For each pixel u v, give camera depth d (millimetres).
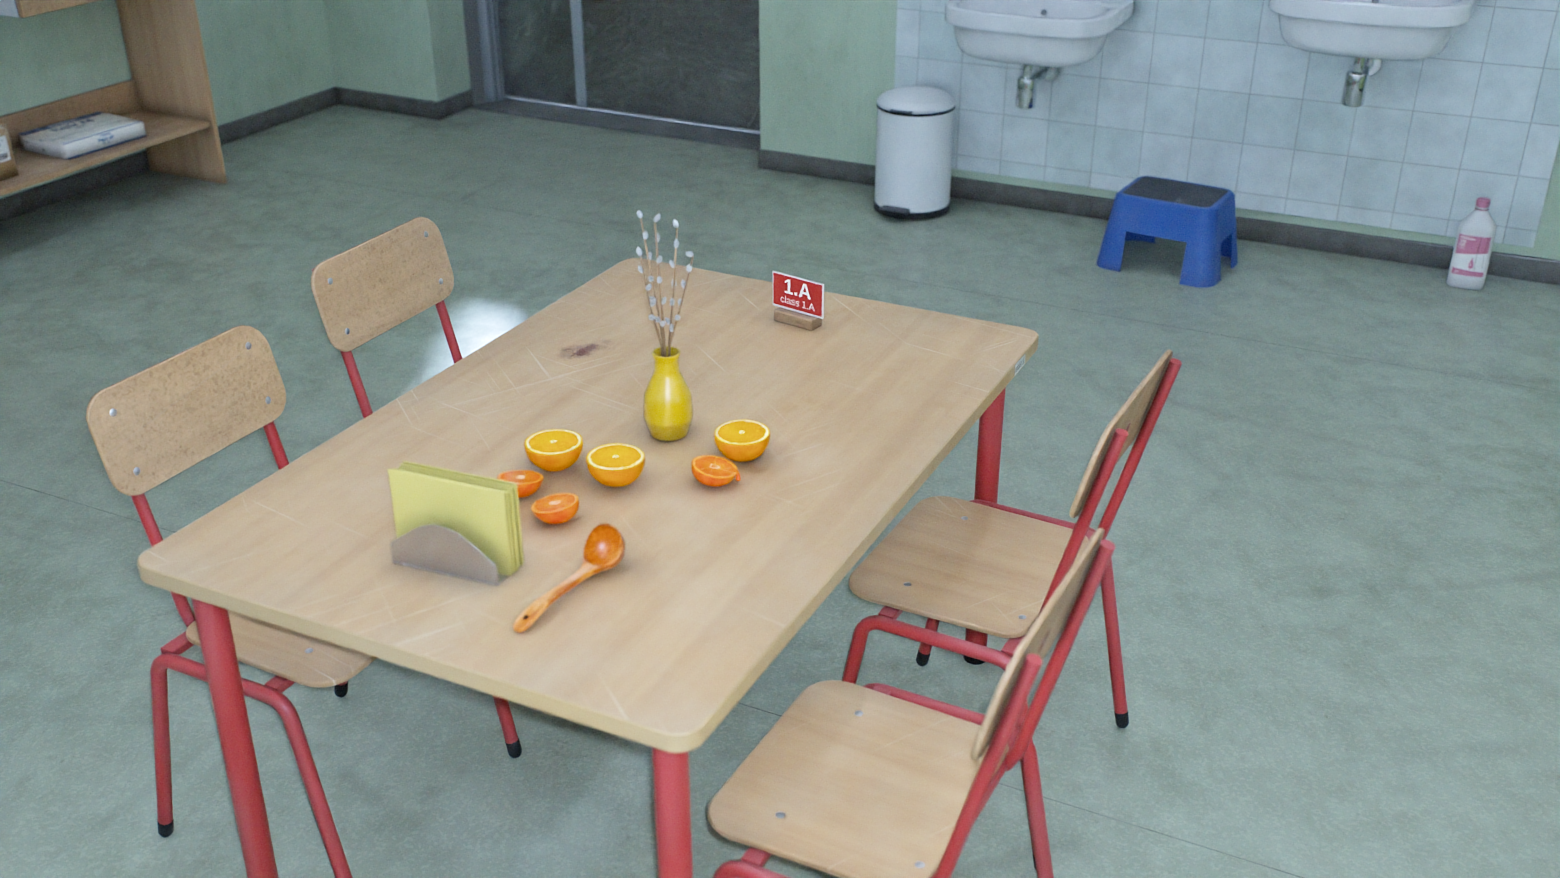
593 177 5381
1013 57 4497
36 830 2446
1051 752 2600
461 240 4820
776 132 5383
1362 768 2564
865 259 4664
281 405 2425
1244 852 2388
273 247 4766
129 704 2729
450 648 1767
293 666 2180
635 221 4975
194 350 2286
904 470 2140
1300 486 3409
